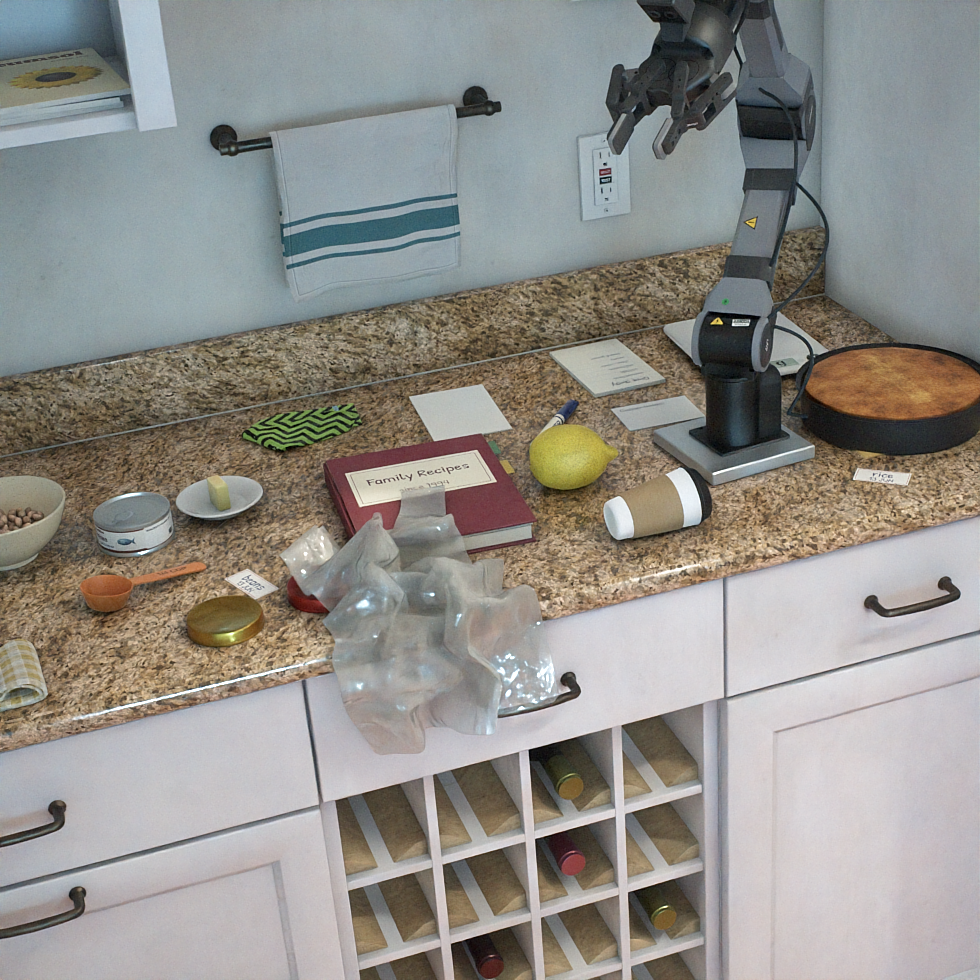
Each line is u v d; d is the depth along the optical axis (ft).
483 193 7.333
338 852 6.022
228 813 5.713
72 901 5.652
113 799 5.540
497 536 6.032
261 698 5.568
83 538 6.328
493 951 6.582
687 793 6.478
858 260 7.674
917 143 6.997
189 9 6.603
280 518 6.363
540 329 7.618
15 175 6.646
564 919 6.971
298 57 6.823
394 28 6.903
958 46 6.568
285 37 6.772
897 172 7.195
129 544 6.145
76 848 5.571
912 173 7.083
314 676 5.561
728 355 6.338
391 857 6.222
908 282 7.299
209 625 5.610
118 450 7.009
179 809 5.641
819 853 6.761
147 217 6.890
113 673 5.472
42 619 5.812
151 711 5.396
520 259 7.521
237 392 7.260
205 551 6.171
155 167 6.816
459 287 7.480
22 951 5.695
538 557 5.963
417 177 6.942
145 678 5.432
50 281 6.866
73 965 5.788
